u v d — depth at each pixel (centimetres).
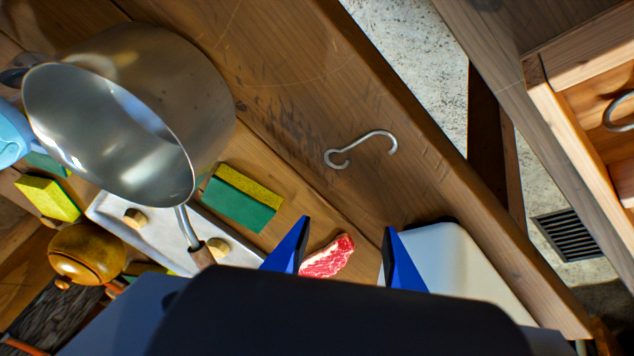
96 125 34.5
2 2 32.9
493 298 32.2
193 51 28.8
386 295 5.3
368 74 27.4
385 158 32.6
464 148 119.3
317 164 35.6
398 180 34.0
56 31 33.4
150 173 36.0
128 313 6.9
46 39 34.5
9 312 199.4
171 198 33.3
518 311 36.0
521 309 36.9
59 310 161.0
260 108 32.8
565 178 32.2
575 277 146.5
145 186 34.9
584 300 154.7
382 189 35.4
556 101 22.8
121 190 34.0
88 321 211.1
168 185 35.0
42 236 221.8
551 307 40.7
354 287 5.5
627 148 27.8
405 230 37.7
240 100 32.8
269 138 35.0
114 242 58.8
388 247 14.7
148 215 52.2
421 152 31.0
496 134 62.6
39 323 155.8
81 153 33.4
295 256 13.9
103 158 34.6
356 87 28.4
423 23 96.1
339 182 36.5
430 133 30.6
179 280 8.0
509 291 36.0
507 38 25.7
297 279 5.6
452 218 35.1
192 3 27.5
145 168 36.2
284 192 40.1
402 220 37.7
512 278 39.1
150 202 33.6
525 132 30.3
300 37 26.9
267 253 50.7
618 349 162.5
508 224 36.0
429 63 103.0
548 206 125.8
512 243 35.5
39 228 222.2
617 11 22.0
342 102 29.8
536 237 137.5
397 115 29.1
